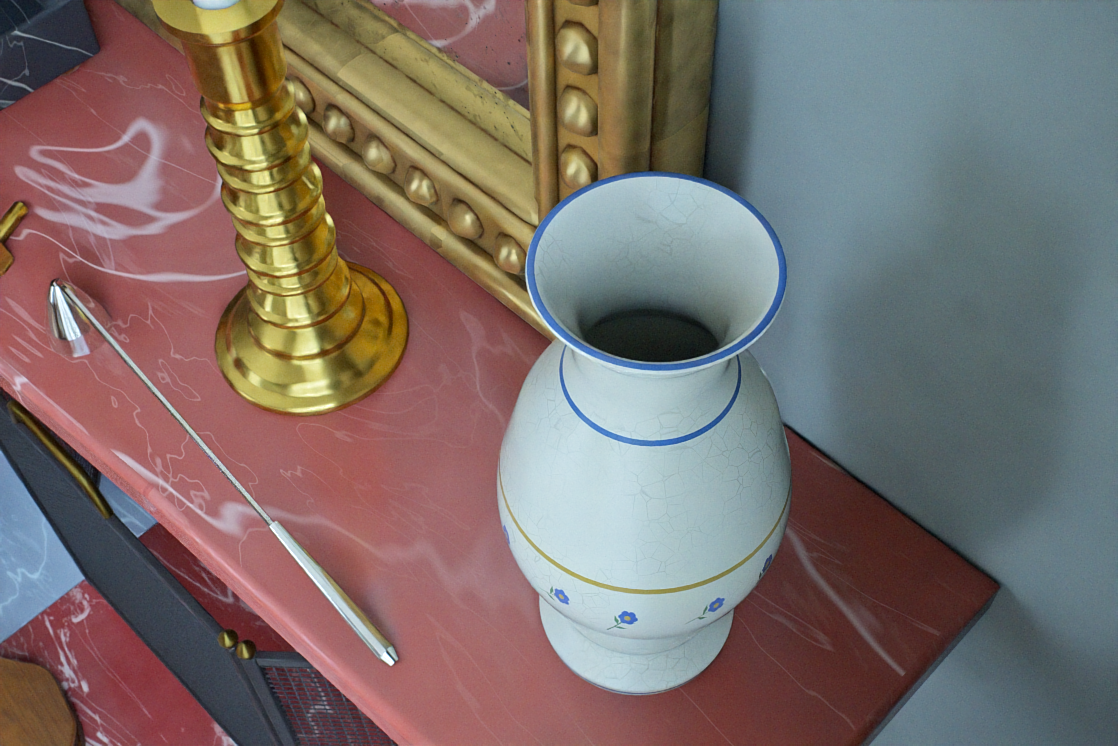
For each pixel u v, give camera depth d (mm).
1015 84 477
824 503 696
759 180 617
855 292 616
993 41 473
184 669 1749
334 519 696
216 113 605
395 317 758
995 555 662
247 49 572
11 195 831
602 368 463
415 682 644
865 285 607
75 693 1876
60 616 1943
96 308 757
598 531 506
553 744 625
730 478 500
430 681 644
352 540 689
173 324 771
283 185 636
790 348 682
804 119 569
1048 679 695
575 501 503
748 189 627
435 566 679
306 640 660
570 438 498
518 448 525
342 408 731
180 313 776
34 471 1589
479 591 671
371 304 752
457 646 654
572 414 496
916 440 651
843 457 708
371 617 664
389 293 769
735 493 503
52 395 744
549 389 509
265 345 727
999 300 550
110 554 1537
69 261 800
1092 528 595
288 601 670
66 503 1551
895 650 649
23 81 854
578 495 502
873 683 640
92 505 1331
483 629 659
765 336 692
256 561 683
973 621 673
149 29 918
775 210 622
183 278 791
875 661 646
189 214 820
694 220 483
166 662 1871
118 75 892
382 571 678
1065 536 613
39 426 1318
